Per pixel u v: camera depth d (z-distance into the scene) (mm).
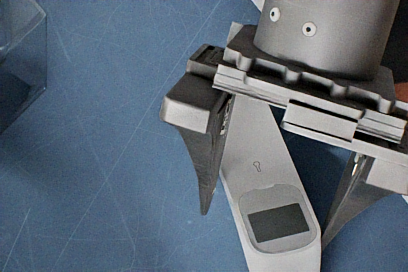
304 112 388
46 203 530
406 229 522
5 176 539
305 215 479
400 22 1659
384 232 521
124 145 549
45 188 535
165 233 521
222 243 518
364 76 413
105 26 592
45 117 559
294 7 403
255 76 392
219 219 525
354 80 410
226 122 475
